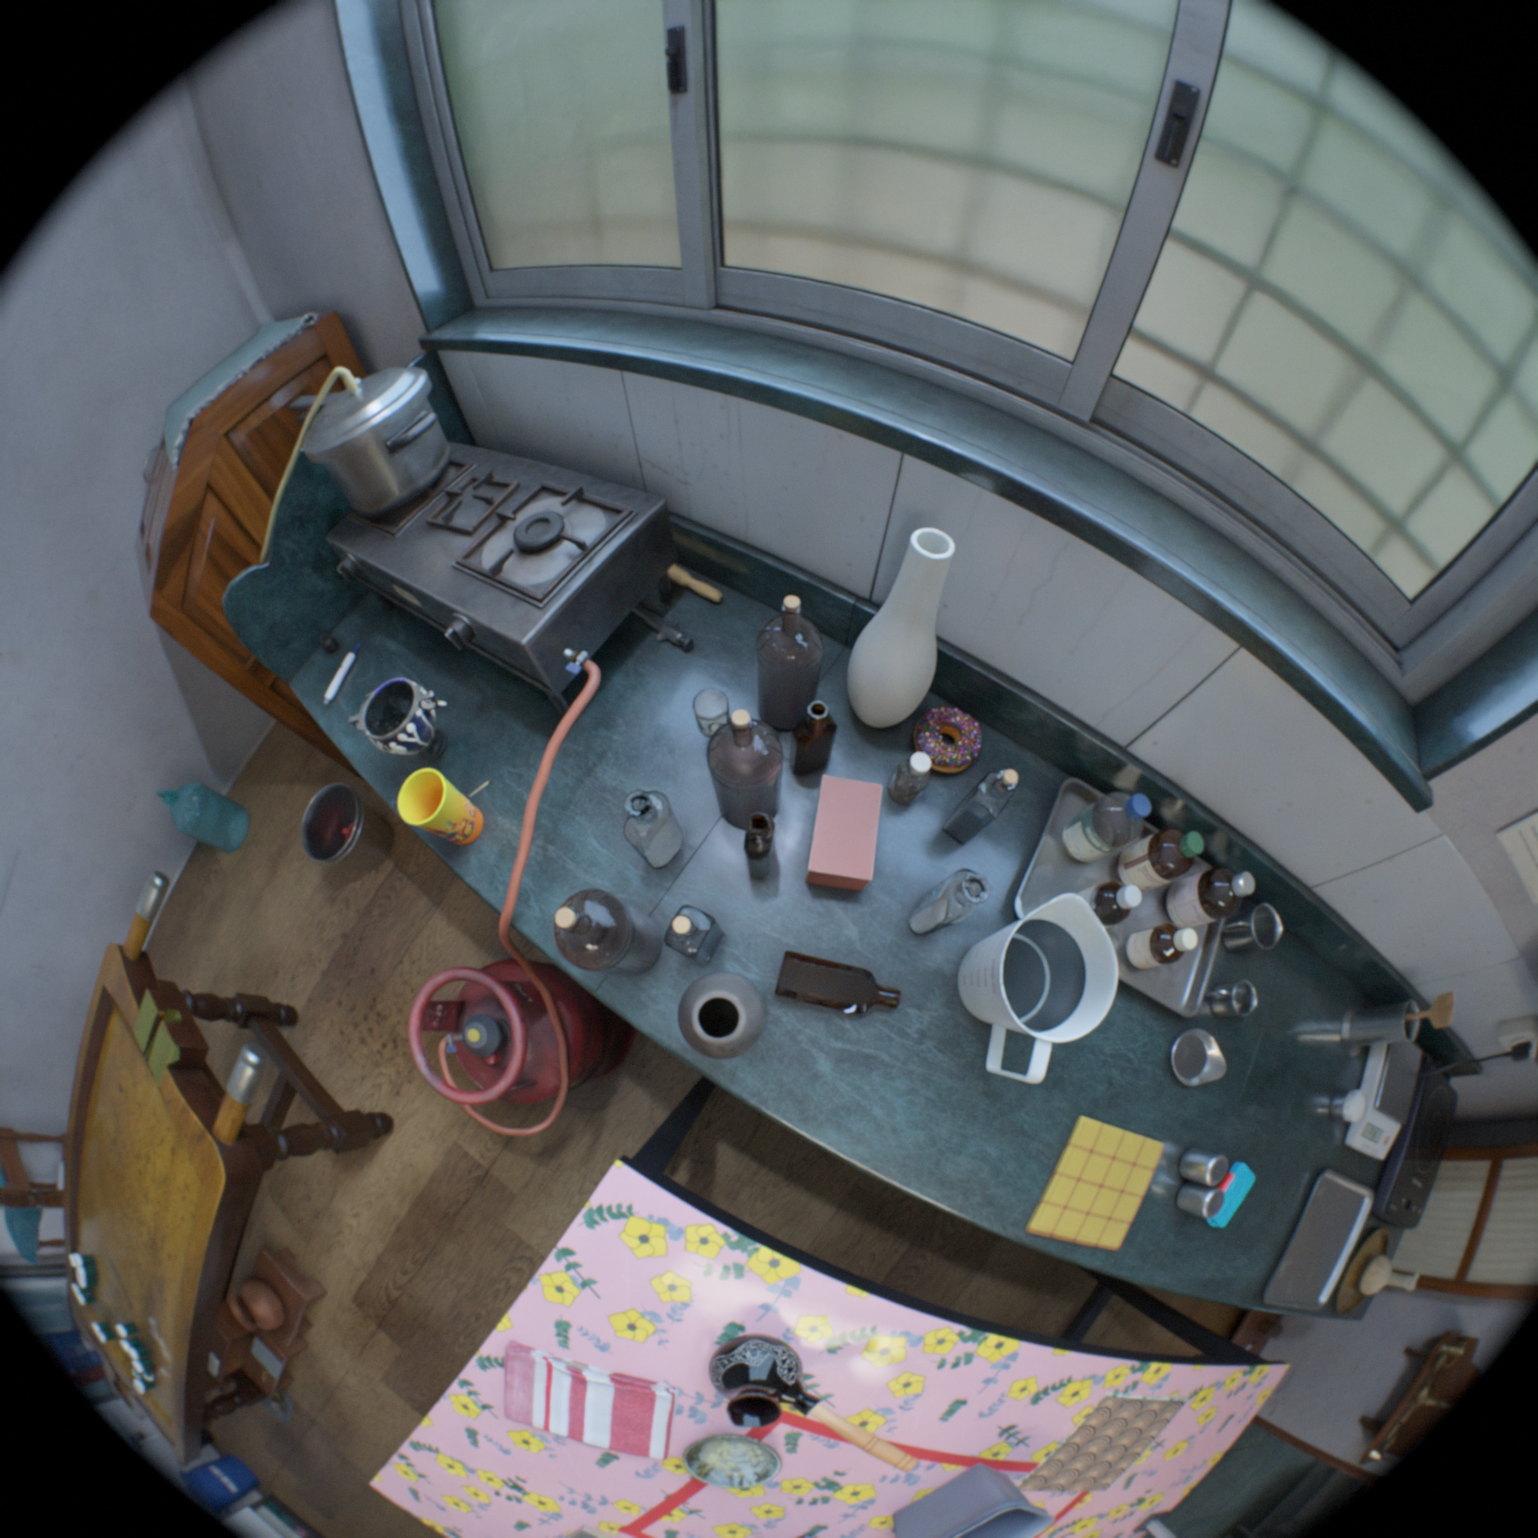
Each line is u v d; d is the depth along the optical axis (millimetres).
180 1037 608
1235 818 626
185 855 1480
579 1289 447
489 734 811
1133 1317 931
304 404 578
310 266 580
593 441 793
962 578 638
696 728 815
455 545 689
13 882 576
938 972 677
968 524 564
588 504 711
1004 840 749
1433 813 343
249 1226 927
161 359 553
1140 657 554
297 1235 967
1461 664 277
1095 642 584
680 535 870
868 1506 277
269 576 707
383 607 915
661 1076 1321
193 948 1344
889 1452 268
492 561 669
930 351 523
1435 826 346
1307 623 405
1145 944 627
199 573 744
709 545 851
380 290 619
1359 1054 564
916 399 509
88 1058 499
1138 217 247
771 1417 311
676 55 220
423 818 680
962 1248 1110
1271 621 400
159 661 1110
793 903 714
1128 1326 917
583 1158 1217
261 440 716
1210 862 707
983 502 527
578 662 679
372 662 875
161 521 591
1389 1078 482
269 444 741
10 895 558
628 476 832
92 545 661
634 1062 1333
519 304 687
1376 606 383
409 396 565
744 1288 459
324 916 1448
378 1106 1220
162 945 1326
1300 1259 411
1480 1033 373
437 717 824
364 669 869
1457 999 412
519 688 845
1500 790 237
